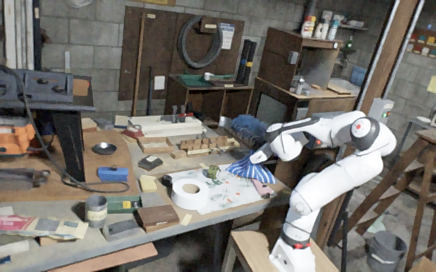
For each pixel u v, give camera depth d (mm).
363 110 1846
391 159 4581
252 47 3543
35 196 1344
